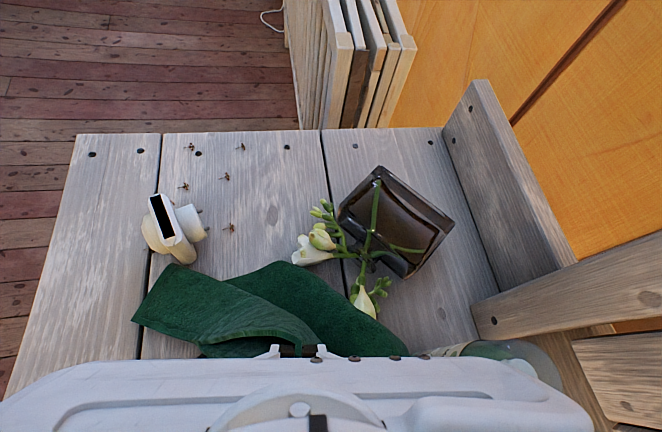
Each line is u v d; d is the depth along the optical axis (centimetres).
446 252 36.4
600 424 25.1
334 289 32.9
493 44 50.8
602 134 35.8
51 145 131.3
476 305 32.4
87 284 29.9
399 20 55.8
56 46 154.2
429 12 69.1
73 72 149.0
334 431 5.0
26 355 27.0
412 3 76.7
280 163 38.8
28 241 113.8
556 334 28.0
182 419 10.1
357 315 27.5
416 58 76.6
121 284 30.3
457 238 37.4
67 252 31.0
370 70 55.4
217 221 34.5
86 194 33.8
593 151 36.8
